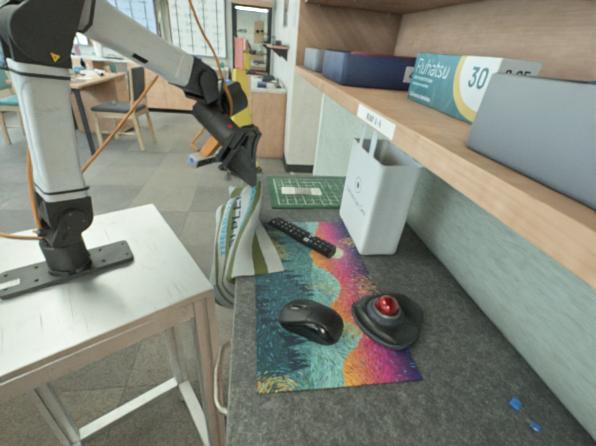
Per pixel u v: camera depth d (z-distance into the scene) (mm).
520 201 136
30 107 404
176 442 1081
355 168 681
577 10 369
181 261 594
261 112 3513
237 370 402
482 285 544
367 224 613
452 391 403
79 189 479
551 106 138
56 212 468
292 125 3188
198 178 3091
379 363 427
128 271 557
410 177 565
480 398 398
